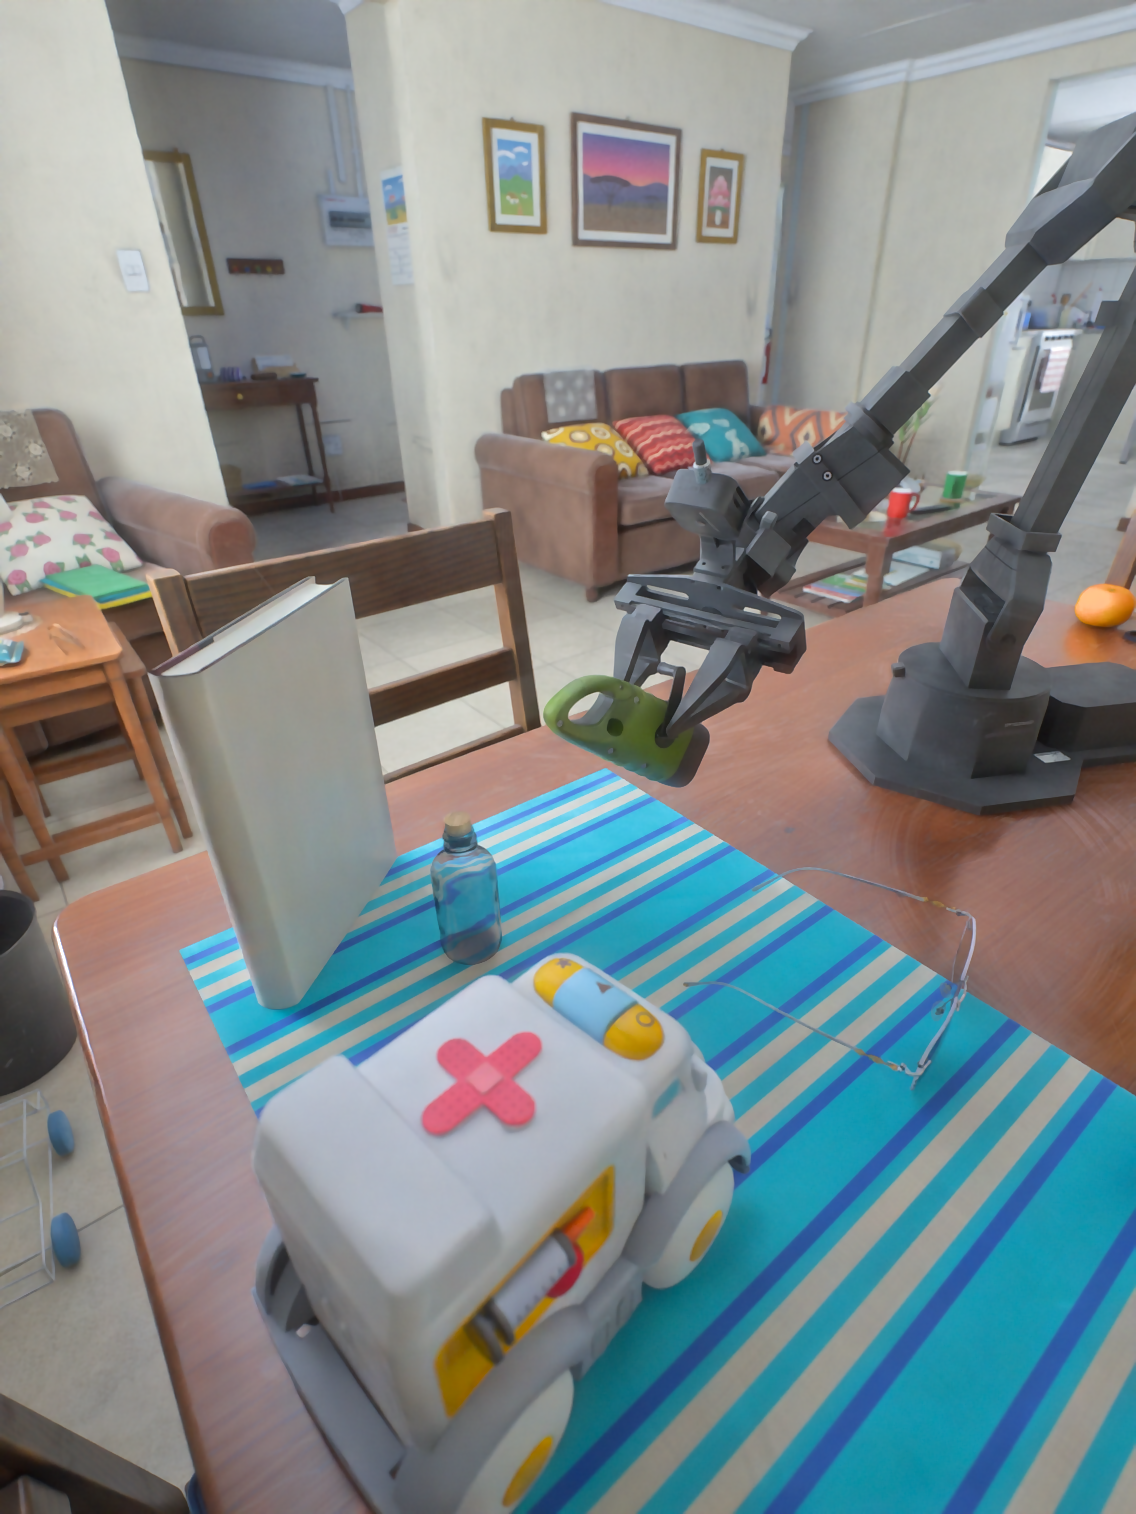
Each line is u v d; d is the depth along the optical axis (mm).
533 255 3429
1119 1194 350
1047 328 6907
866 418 557
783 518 602
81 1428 883
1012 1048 420
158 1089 406
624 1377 293
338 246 4650
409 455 4121
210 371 4229
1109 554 3897
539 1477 268
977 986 460
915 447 5046
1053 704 676
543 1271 225
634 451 3710
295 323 4672
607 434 3545
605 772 677
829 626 982
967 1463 270
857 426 562
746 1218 343
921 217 4565
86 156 2409
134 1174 366
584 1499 263
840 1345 301
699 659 2799
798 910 519
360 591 841
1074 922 506
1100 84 4803
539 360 3651
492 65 3020
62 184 2401
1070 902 523
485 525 919
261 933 420
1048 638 936
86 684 1570
